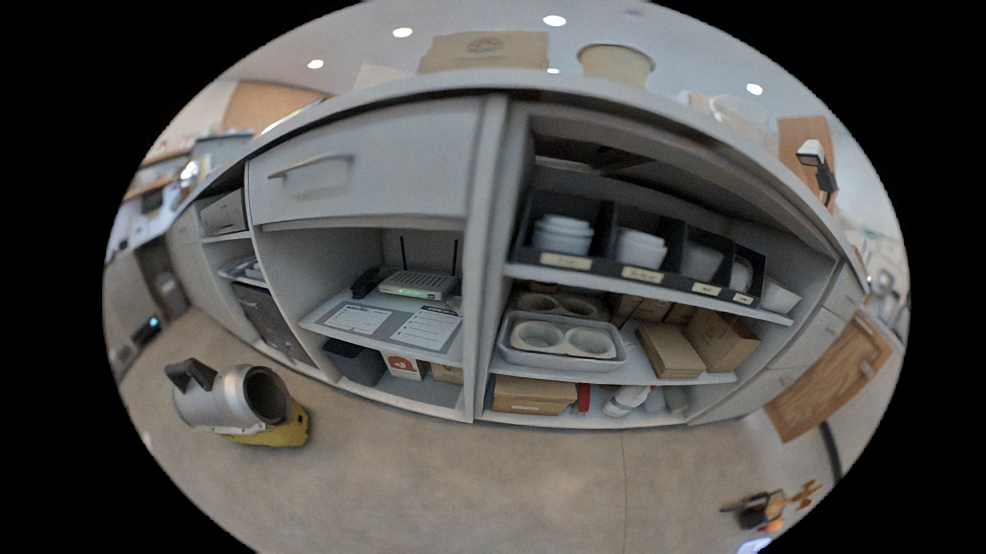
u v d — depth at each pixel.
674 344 0.463
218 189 0.256
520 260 0.280
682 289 0.272
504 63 0.091
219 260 0.373
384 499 0.307
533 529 0.270
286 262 0.342
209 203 0.235
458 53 0.078
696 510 0.207
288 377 0.608
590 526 0.263
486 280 0.271
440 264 0.742
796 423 0.253
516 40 0.060
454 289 0.637
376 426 0.546
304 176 0.175
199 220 0.223
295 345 0.519
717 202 0.383
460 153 0.163
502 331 0.438
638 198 0.527
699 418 0.480
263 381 0.371
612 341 0.452
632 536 0.188
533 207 0.345
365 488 0.324
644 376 0.415
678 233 0.266
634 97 0.089
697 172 0.193
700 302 0.268
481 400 0.473
